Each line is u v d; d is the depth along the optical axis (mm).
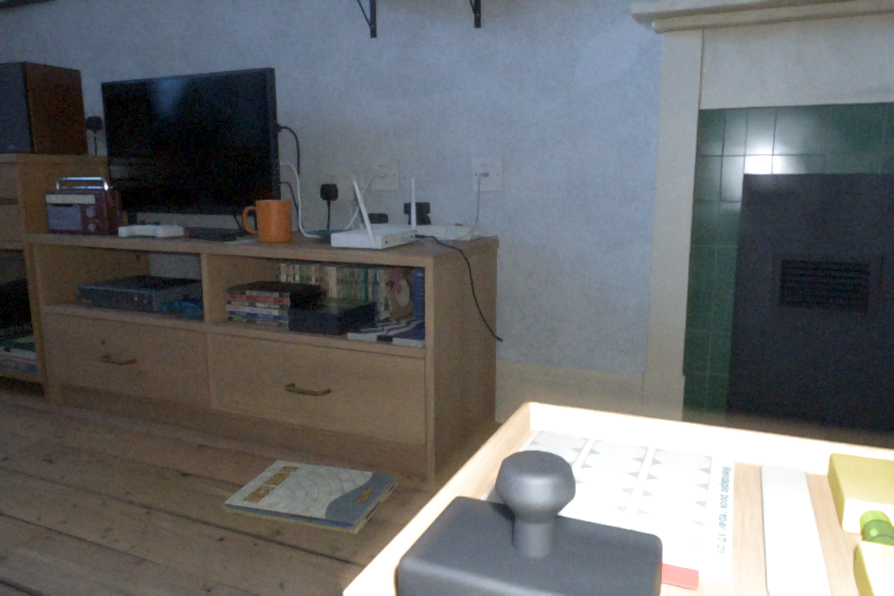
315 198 1959
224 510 1346
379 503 1361
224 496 1405
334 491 1382
